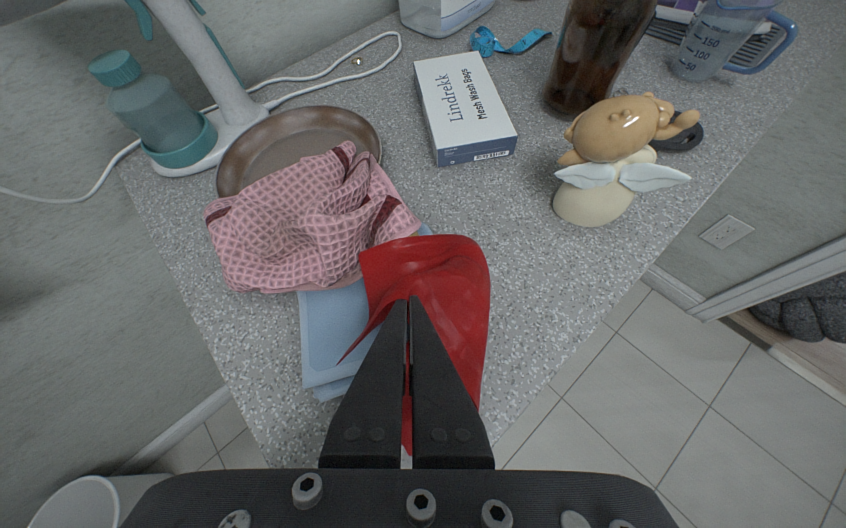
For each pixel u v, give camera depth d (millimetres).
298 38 528
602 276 306
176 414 986
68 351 610
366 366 117
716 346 1100
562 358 272
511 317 293
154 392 852
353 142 418
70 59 375
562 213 335
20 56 349
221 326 310
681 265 1071
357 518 61
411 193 375
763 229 821
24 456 699
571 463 969
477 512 63
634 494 69
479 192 368
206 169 419
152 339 730
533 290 304
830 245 726
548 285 305
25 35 343
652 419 1009
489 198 363
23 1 247
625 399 1042
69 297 547
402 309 172
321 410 266
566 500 66
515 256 324
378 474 70
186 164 403
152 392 846
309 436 257
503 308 298
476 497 66
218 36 455
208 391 1024
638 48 481
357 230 271
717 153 369
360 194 310
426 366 118
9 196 415
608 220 319
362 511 62
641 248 317
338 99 476
